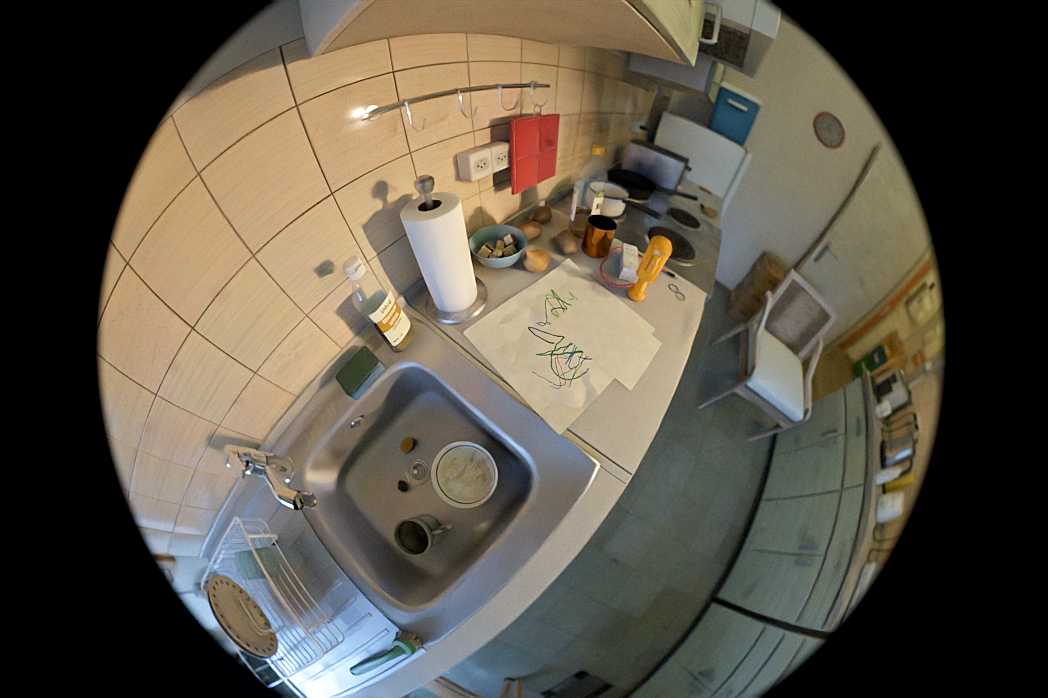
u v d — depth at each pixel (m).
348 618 0.192
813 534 0.356
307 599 0.189
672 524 0.964
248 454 0.226
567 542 0.306
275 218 0.201
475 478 0.489
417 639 0.195
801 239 0.963
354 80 0.155
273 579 0.176
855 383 0.503
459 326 0.502
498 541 0.309
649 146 0.789
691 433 1.219
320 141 0.188
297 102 0.120
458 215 0.340
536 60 0.315
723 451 1.143
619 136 0.828
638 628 0.647
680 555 0.860
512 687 0.454
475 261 0.601
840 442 0.483
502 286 0.557
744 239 1.379
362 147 0.245
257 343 0.259
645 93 0.718
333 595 0.213
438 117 0.300
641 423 0.403
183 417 0.135
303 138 0.164
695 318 0.524
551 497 0.344
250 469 0.222
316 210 0.251
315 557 0.248
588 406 0.421
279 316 0.282
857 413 0.428
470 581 0.269
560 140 0.585
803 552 0.343
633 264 0.548
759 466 1.054
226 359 0.210
